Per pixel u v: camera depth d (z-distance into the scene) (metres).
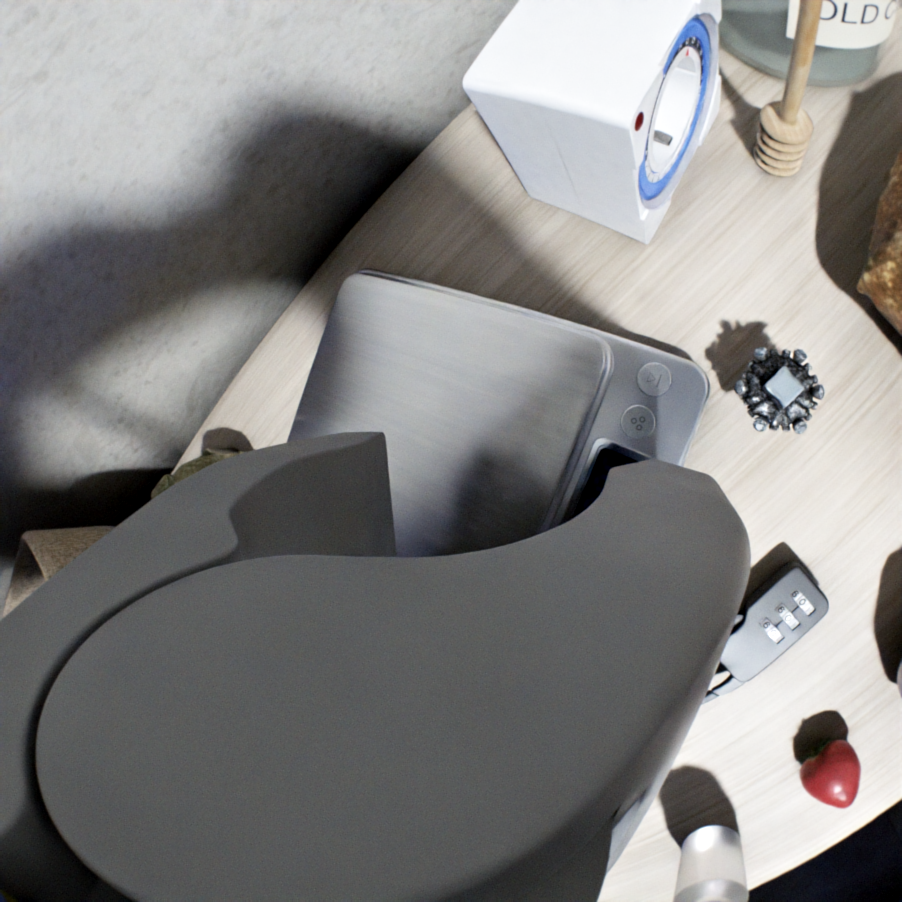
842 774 0.101
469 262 0.194
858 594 0.124
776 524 0.140
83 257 0.151
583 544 0.056
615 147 0.108
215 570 0.052
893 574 0.118
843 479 0.129
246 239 0.201
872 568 0.122
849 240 0.127
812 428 0.135
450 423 0.171
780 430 0.140
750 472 0.145
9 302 0.138
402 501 0.178
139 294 0.184
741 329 0.147
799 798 0.123
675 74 0.124
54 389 0.185
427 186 0.205
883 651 0.117
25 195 0.114
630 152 0.107
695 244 0.154
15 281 0.135
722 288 0.150
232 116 0.148
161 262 0.180
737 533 0.059
